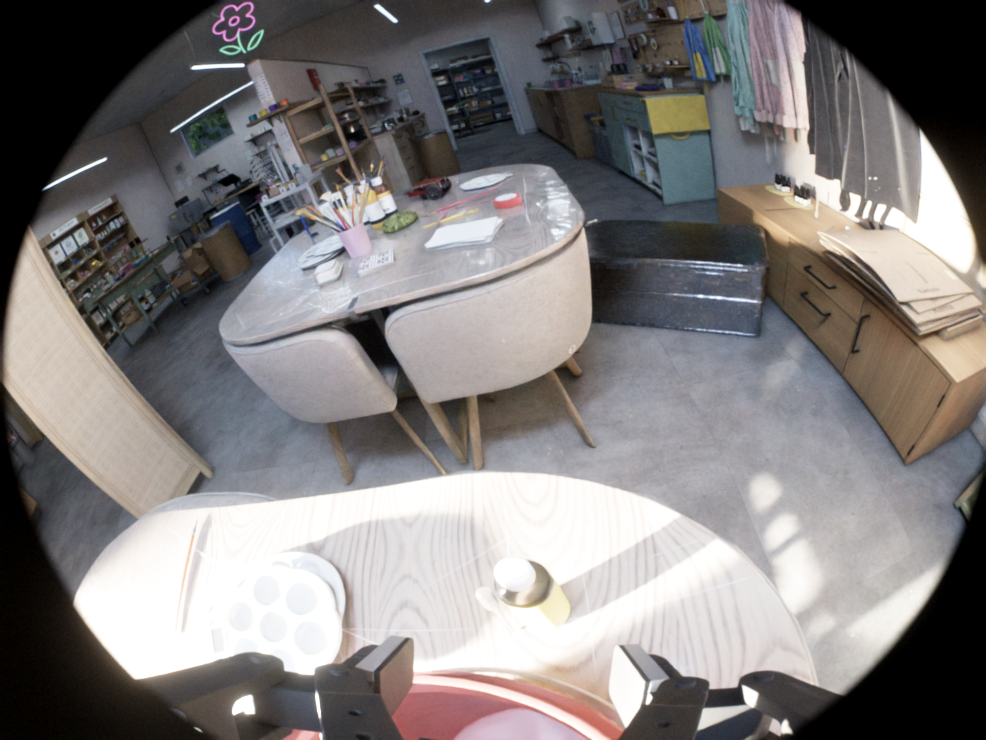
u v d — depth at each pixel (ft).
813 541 2.879
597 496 1.344
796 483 3.387
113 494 3.800
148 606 1.250
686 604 0.974
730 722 0.187
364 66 17.477
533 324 3.127
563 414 4.934
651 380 4.983
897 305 2.627
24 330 2.670
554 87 13.172
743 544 3.137
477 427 4.339
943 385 2.301
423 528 1.403
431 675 0.457
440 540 1.351
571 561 1.187
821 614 2.328
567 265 3.062
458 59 26.036
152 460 4.548
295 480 5.107
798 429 3.830
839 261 3.433
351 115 11.704
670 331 5.572
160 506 1.943
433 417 4.152
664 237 5.335
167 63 10.358
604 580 1.110
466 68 27.103
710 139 7.786
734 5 3.745
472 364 3.262
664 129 7.469
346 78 14.123
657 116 7.268
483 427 5.086
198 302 13.147
